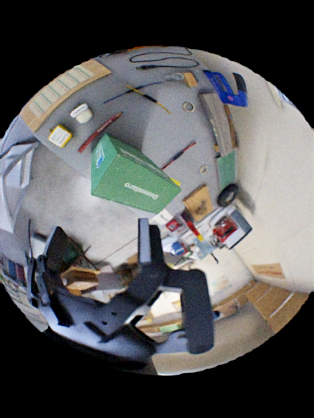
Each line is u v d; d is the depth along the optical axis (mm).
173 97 210
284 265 481
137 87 148
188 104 242
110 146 154
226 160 486
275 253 653
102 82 92
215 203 795
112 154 133
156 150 347
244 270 2054
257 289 1116
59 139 157
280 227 498
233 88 139
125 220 1681
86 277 1189
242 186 784
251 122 267
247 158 514
